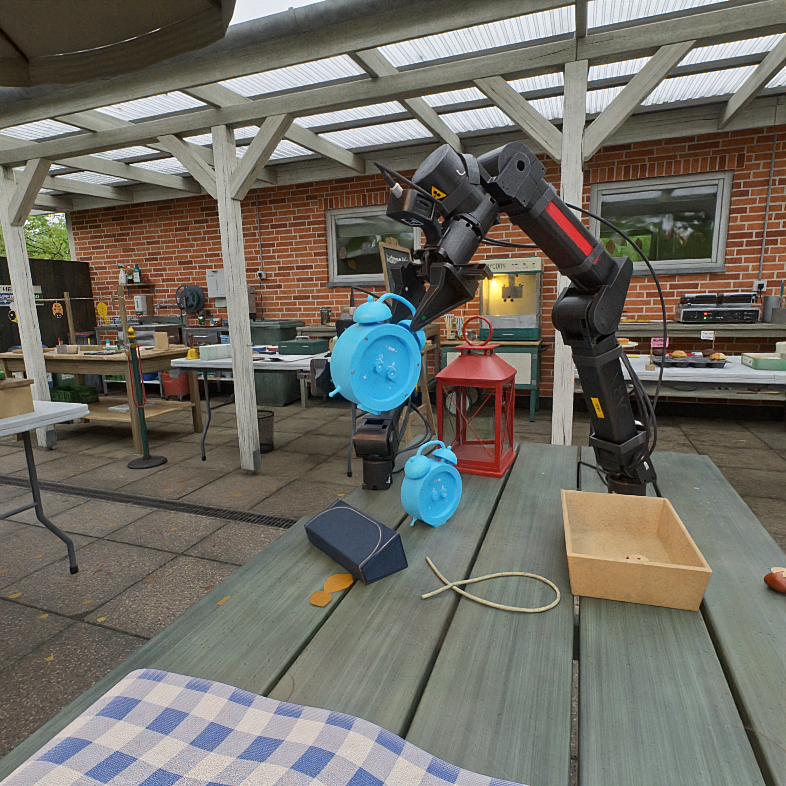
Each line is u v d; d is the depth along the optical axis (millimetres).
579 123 2229
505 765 408
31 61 1939
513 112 2316
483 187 649
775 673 497
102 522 2631
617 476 859
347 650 546
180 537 2437
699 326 3883
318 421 4709
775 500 2680
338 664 526
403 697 480
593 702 468
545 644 547
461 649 543
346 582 674
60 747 427
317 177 4913
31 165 3426
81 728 445
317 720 455
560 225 682
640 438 808
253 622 598
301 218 5490
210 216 5897
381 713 462
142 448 3822
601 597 625
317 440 4070
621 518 796
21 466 3602
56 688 1491
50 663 1596
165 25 1702
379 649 546
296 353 3612
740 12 1964
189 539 2413
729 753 413
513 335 4450
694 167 4155
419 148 4507
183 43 1698
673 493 947
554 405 2498
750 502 2663
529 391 4975
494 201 628
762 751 416
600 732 436
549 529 816
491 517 901
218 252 5955
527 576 681
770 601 612
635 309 4507
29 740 793
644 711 456
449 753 420
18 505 2888
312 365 809
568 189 2294
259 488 3052
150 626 1768
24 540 2449
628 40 2109
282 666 526
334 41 2224
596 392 791
